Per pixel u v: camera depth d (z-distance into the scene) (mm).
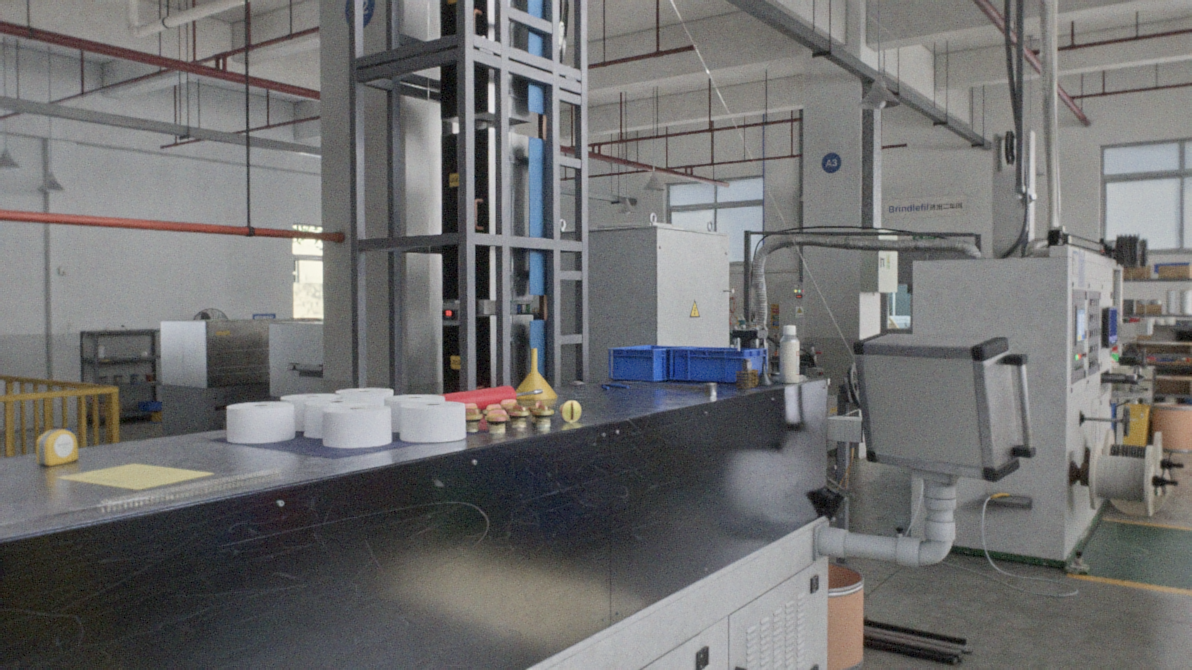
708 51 10098
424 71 4209
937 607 4682
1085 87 12290
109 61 11764
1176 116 11696
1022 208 7417
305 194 14707
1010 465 2959
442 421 1922
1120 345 7659
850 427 4119
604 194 15654
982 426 2908
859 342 3226
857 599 3864
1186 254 11675
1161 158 11929
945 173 13376
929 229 13530
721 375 3259
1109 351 7002
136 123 9019
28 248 11334
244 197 13806
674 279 3980
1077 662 3951
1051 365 5322
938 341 3032
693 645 2603
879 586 5036
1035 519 5392
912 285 5831
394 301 3725
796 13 8053
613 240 3994
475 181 3553
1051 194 6826
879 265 8946
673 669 2513
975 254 6673
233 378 9970
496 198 3394
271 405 1976
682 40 10283
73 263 11667
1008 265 5443
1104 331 6567
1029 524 5411
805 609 3275
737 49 9896
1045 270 5327
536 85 3617
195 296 13178
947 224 13379
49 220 3293
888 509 6893
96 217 3432
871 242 7111
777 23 7054
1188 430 9313
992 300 5500
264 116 13862
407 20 4118
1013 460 2972
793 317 14589
